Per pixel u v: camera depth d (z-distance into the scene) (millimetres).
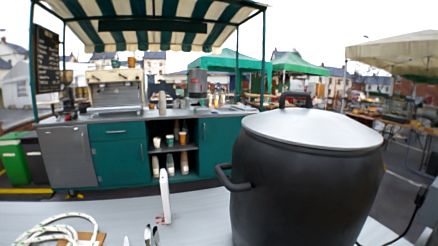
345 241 238
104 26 1971
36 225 349
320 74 7864
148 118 1703
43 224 366
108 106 1788
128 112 1973
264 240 277
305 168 230
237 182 328
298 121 281
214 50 3407
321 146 221
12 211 377
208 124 1921
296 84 13751
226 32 2815
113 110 1734
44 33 1380
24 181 1710
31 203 439
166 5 1952
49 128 1386
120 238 391
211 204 564
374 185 218
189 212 520
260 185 270
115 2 1712
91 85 1782
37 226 348
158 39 2892
